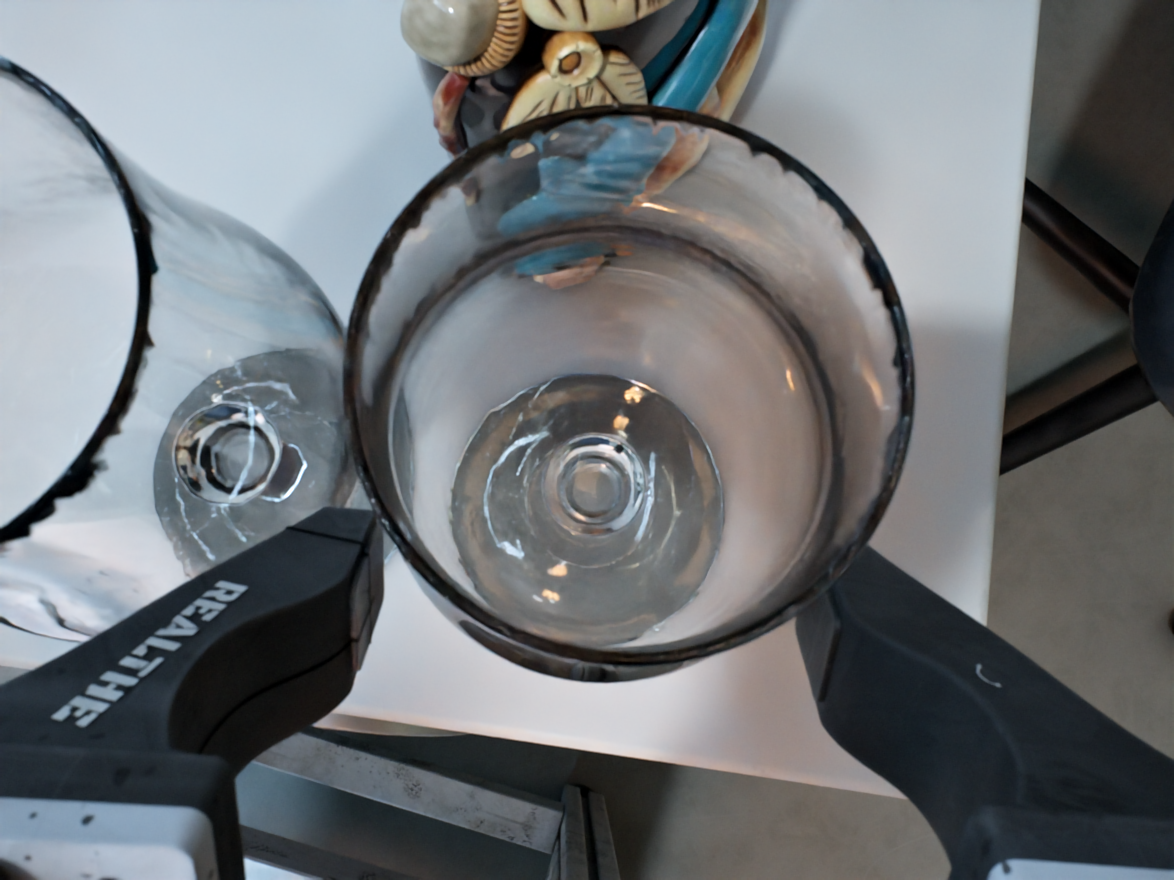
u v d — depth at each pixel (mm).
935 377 289
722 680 273
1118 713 1007
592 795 938
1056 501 1039
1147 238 1088
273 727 134
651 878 966
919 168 299
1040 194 967
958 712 125
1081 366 1063
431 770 846
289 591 131
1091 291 1076
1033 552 1029
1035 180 1094
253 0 300
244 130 293
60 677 111
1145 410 1058
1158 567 1032
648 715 271
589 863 724
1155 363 607
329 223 290
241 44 297
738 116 300
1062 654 1014
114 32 297
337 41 299
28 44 295
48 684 110
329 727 303
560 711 270
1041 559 1029
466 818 837
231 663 124
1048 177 1095
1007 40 307
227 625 123
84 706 107
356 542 143
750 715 272
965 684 124
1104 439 1051
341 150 293
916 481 284
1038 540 1032
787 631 276
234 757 129
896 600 141
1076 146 1102
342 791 968
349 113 295
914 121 301
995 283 294
